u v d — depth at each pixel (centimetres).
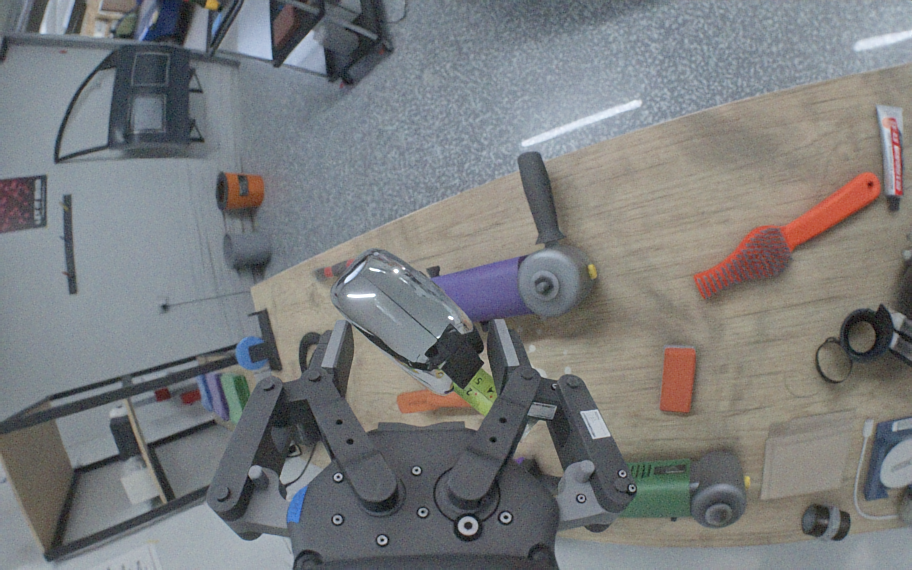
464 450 9.6
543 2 113.8
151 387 76.1
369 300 15.1
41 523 41.3
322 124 206.5
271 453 10.7
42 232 139.1
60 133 144.0
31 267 131.1
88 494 77.6
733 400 31.8
